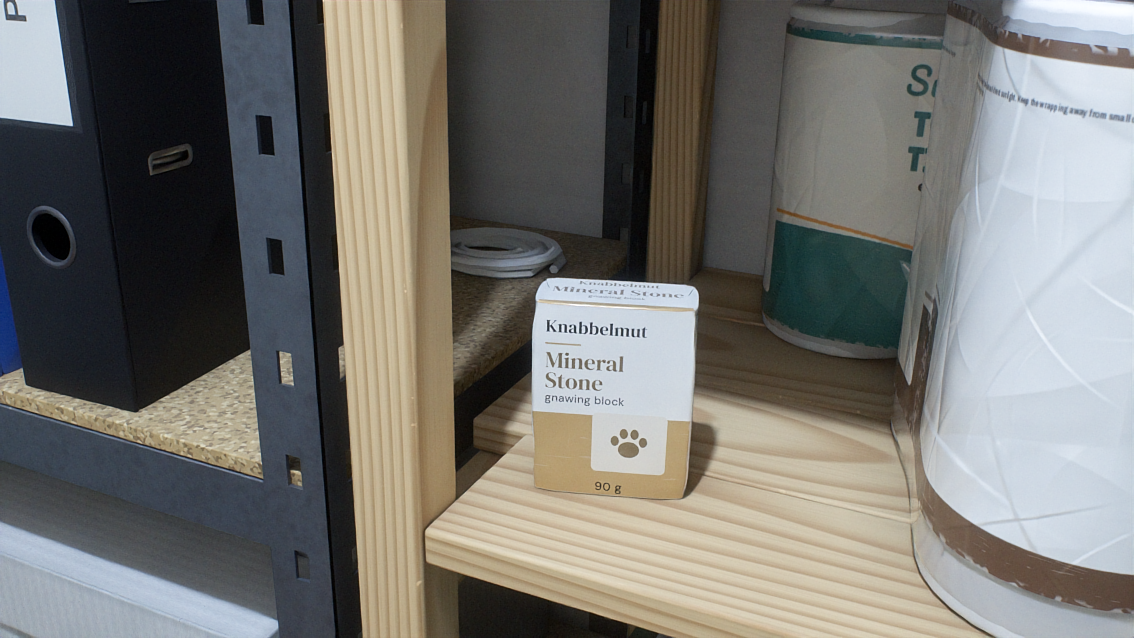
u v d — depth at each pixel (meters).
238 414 0.516
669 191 0.737
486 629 0.803
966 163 0.386
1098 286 0.321
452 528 0.443
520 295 0.682
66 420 0.522
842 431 0.533
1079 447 0.339
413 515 0.439
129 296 0.499
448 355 0.439
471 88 0.835
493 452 0.541
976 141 0.366
